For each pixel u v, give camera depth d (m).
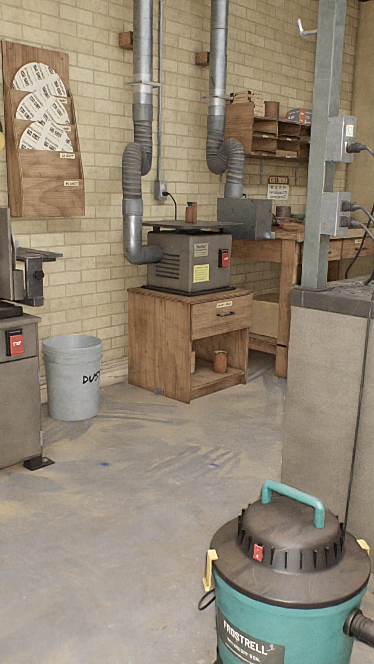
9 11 2.744
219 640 1.406
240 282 4.295
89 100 3.131
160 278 3.358
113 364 3.532
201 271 3.257
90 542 1.966
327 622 1.254
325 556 1.286
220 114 3.584
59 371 2.915
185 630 1.585
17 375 2.315
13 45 2.772
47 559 1.872
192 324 3.136
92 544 1.956
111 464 2.521
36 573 1.803
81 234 3.238
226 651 1.370
